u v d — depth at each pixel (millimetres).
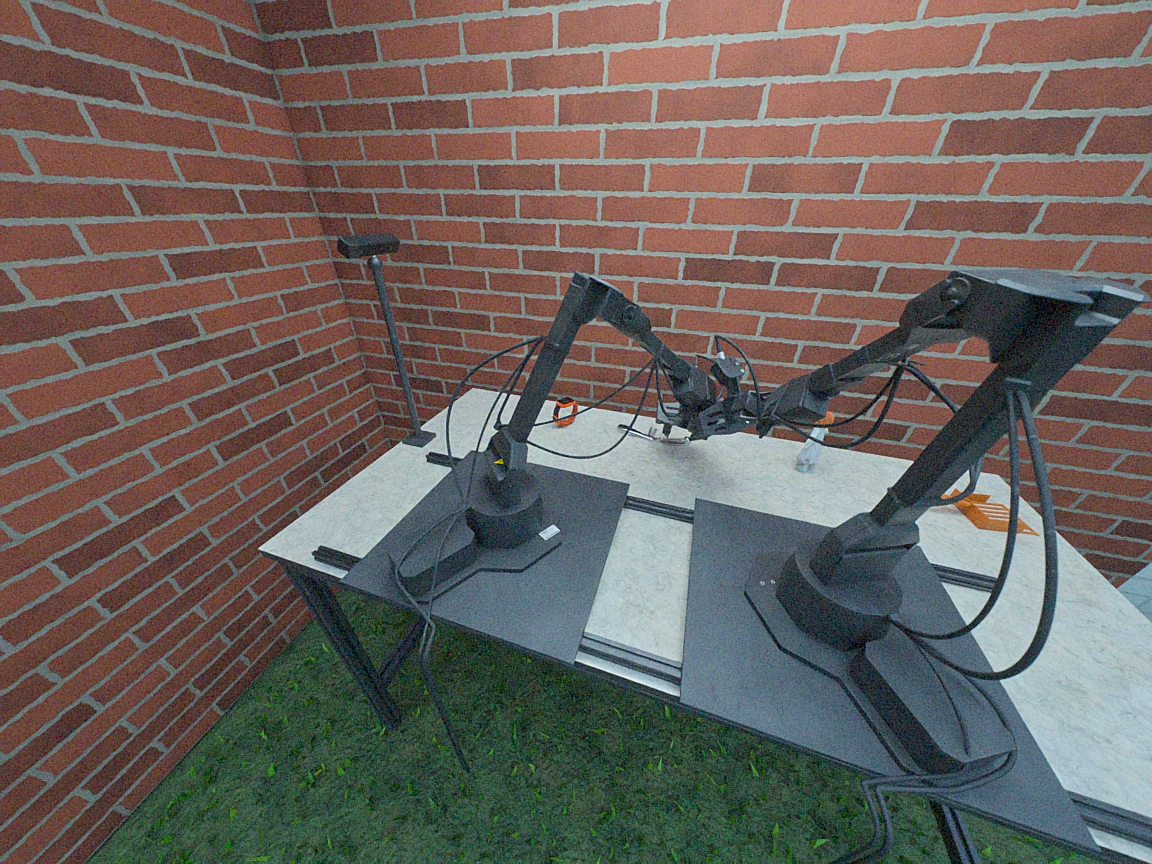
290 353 1112
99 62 685
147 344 808
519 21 777
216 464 971
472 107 877
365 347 1344
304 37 896
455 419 1039
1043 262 752
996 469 980
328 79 929
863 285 852
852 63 684
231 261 931
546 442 947
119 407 782
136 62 728
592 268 992
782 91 726
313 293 1151
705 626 513
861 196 774
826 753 396
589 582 569
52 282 674
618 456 899
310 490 1252
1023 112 660
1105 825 361
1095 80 622
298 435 1178
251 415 1034
